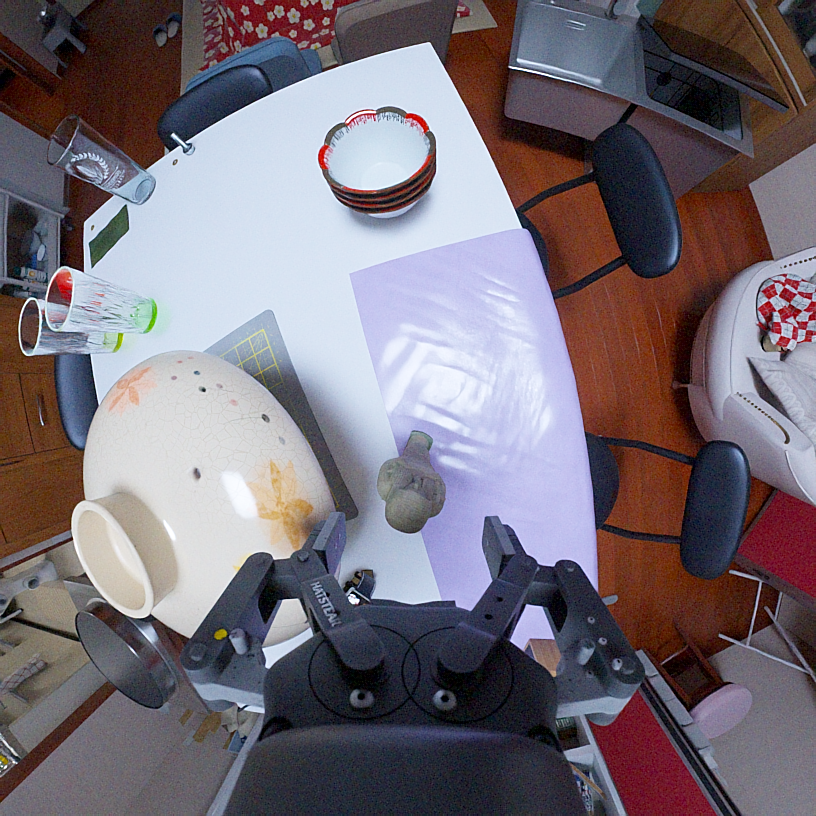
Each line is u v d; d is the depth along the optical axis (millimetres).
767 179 670
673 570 1004
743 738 574
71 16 883
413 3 496
